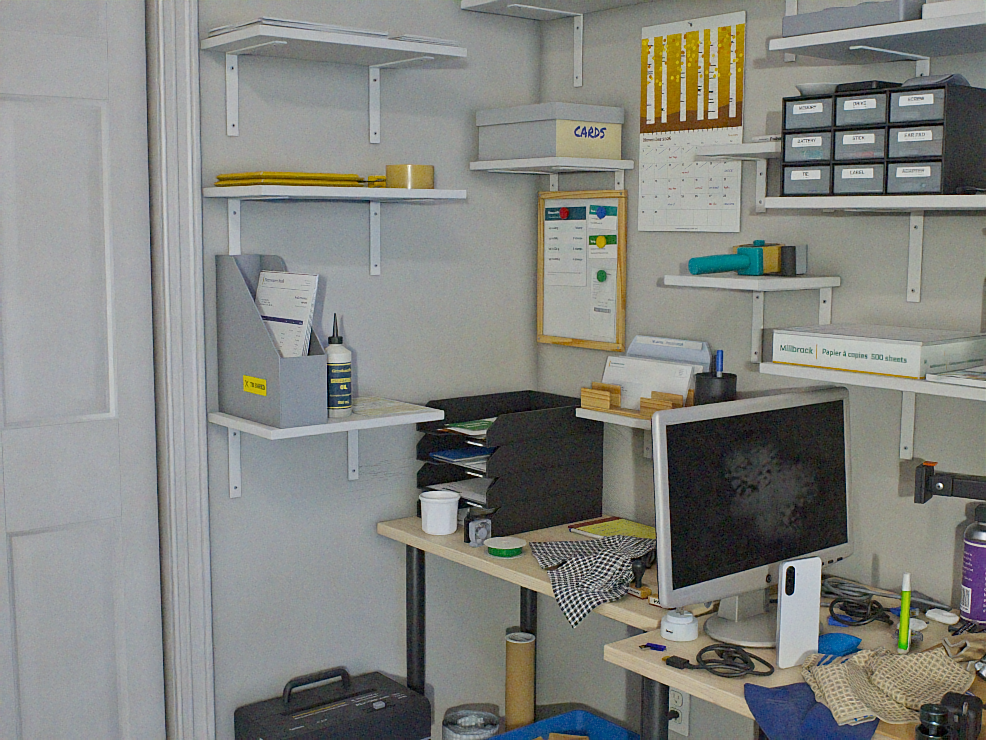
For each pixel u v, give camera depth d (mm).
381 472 2671
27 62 2142
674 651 1868
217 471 2422
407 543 2576
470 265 2770
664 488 1802
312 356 2237
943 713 1481
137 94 2274
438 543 2494
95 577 2316
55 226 2204
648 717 1888
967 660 1782
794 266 2185
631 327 2668
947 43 1901
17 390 2192
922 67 2068
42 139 2173
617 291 2675
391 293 2642
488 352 2828
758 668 1796
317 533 2583
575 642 2889
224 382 2374
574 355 2820
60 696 2294
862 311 2204
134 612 2371
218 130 2352
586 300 2763
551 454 2611
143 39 2270
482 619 2896
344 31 2251
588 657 2857
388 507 2692
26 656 2250
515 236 2845
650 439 2641
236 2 2348
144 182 2300
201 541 2399
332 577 2618
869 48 1948
